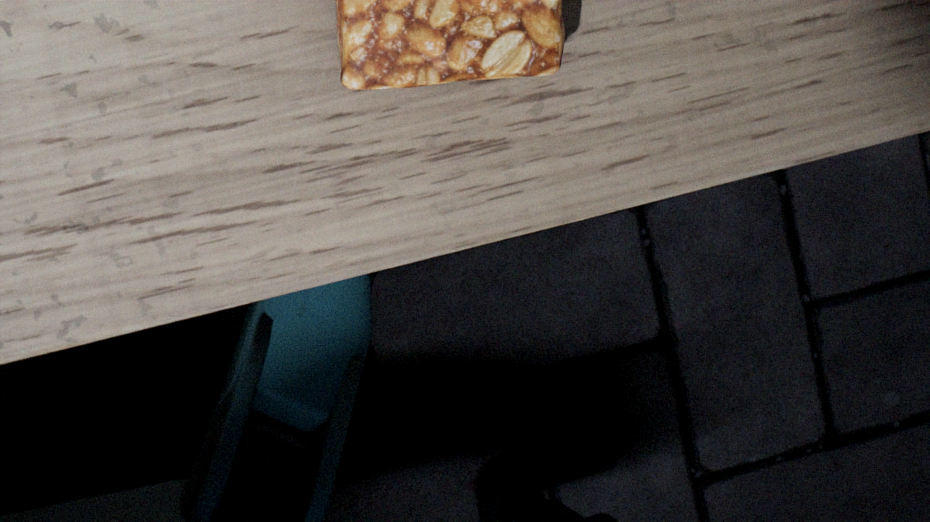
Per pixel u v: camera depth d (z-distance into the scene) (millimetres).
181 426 1152
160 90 330
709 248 1169
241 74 330
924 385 1189
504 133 335
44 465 1149
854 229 1175
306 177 333
